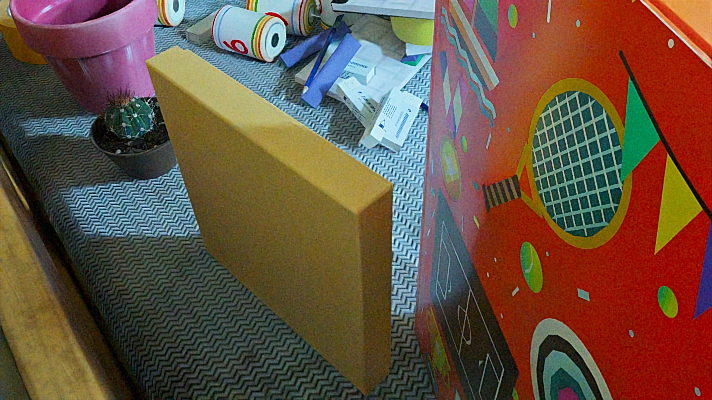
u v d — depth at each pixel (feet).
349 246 1.115
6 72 2.503
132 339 1.665
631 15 0.469
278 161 1.138
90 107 2.268
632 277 0.530
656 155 0.468
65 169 2.099
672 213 0.461
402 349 1.594
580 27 0.545
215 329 1.650
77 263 1.898
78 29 1.950
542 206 0.689
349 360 1.441
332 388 1.523
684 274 0.459
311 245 1.238
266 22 2.386
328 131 2.198
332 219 1.106
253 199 1.330
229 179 1.369
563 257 0.658
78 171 2.090
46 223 2.475
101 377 0.909
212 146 1.335
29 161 2.174
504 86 0.738
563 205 0.637
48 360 0.853
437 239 1.199
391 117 2.069
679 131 0.437
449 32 0.910
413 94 2.333
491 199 0.852
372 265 1.166
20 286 0.941
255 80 2.418
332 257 1.195
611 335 0.584
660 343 0.505
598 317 0.603
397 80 2.323
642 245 0.507
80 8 2.314
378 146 2.136
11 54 2.596
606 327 0.591
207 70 1.327
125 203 1.981
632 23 0.470
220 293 1.730
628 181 0.511
